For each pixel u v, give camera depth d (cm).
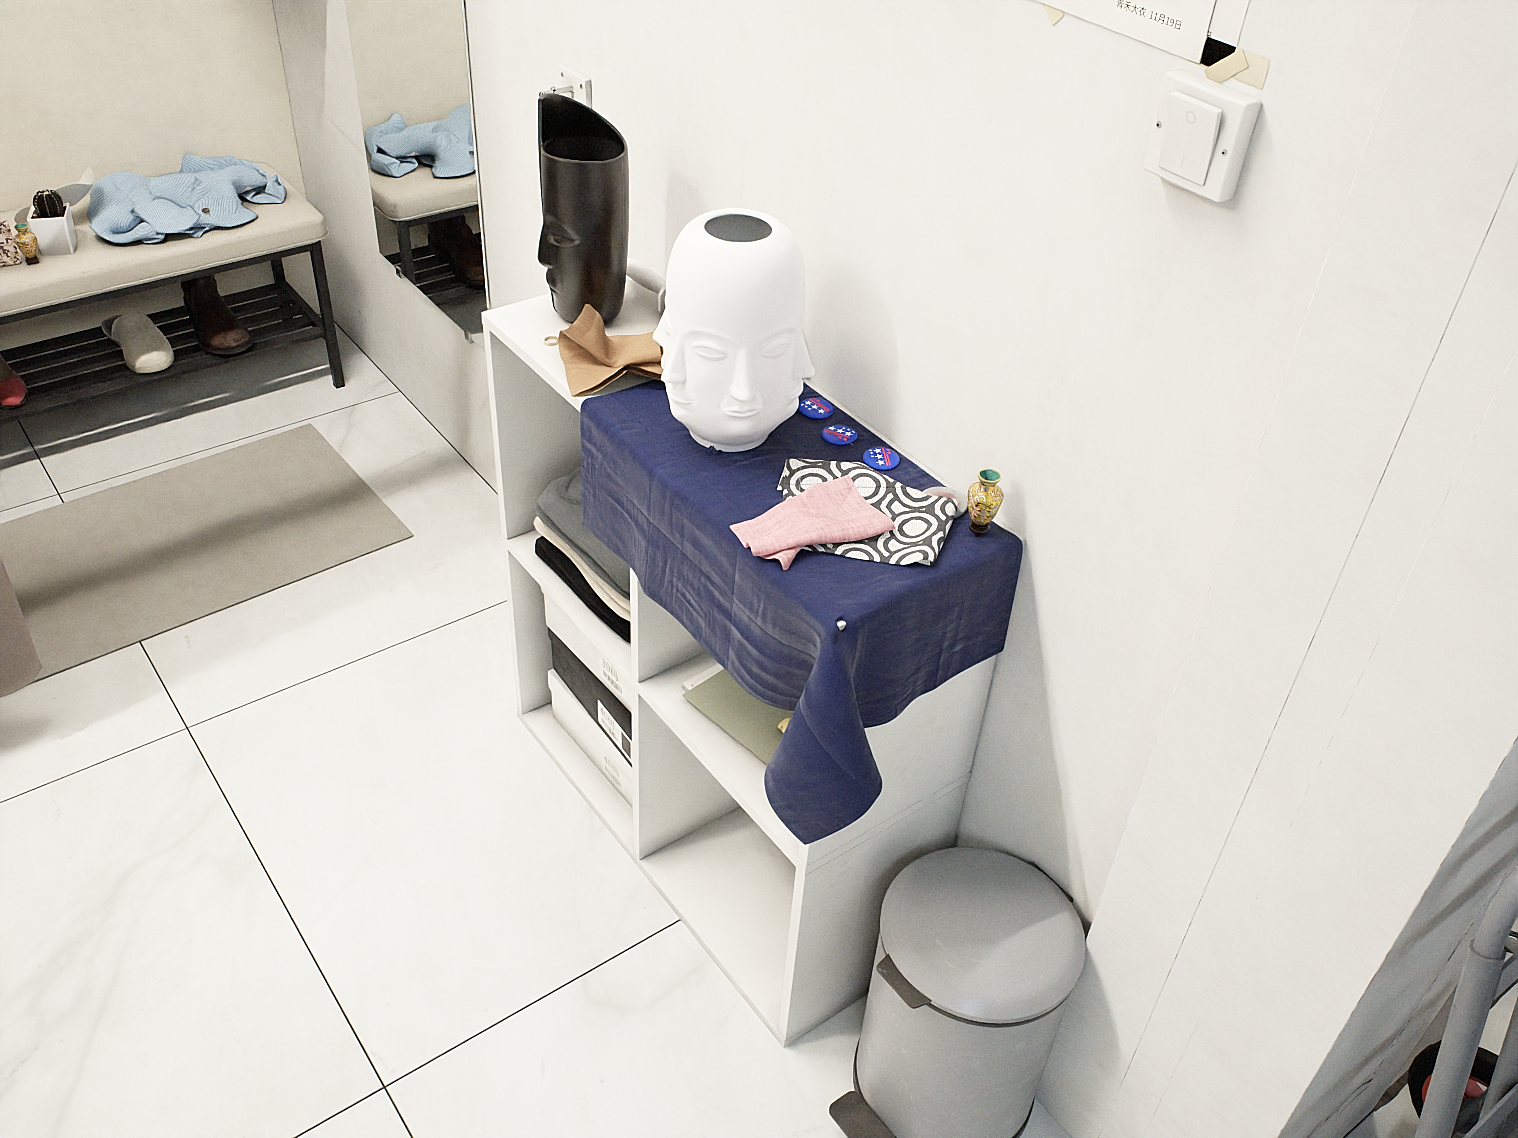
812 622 140.3
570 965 197.4
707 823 216.8
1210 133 110.6
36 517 271.2
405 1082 182.0
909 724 158.7
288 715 233.3
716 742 177.8
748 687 157.2
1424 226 97.5
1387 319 102.4
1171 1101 159.4
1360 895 124.5
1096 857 161.3
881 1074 172.6
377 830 214.9
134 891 203.7
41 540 265.7
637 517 165.5
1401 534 107.9
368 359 325.4
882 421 165.8
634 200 196.2
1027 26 125.9
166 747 226.3
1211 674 130.1
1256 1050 143.9
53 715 230.7
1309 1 102.8
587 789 221.3
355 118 277.0
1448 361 99.7
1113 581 142.4
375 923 201.4
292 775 222.9
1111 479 137.4
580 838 215.7
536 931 201.7
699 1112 180.8
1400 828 118.1
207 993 191.0
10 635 211.8
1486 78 90.5
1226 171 111.4
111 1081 180.1
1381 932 124.0
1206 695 131.6
